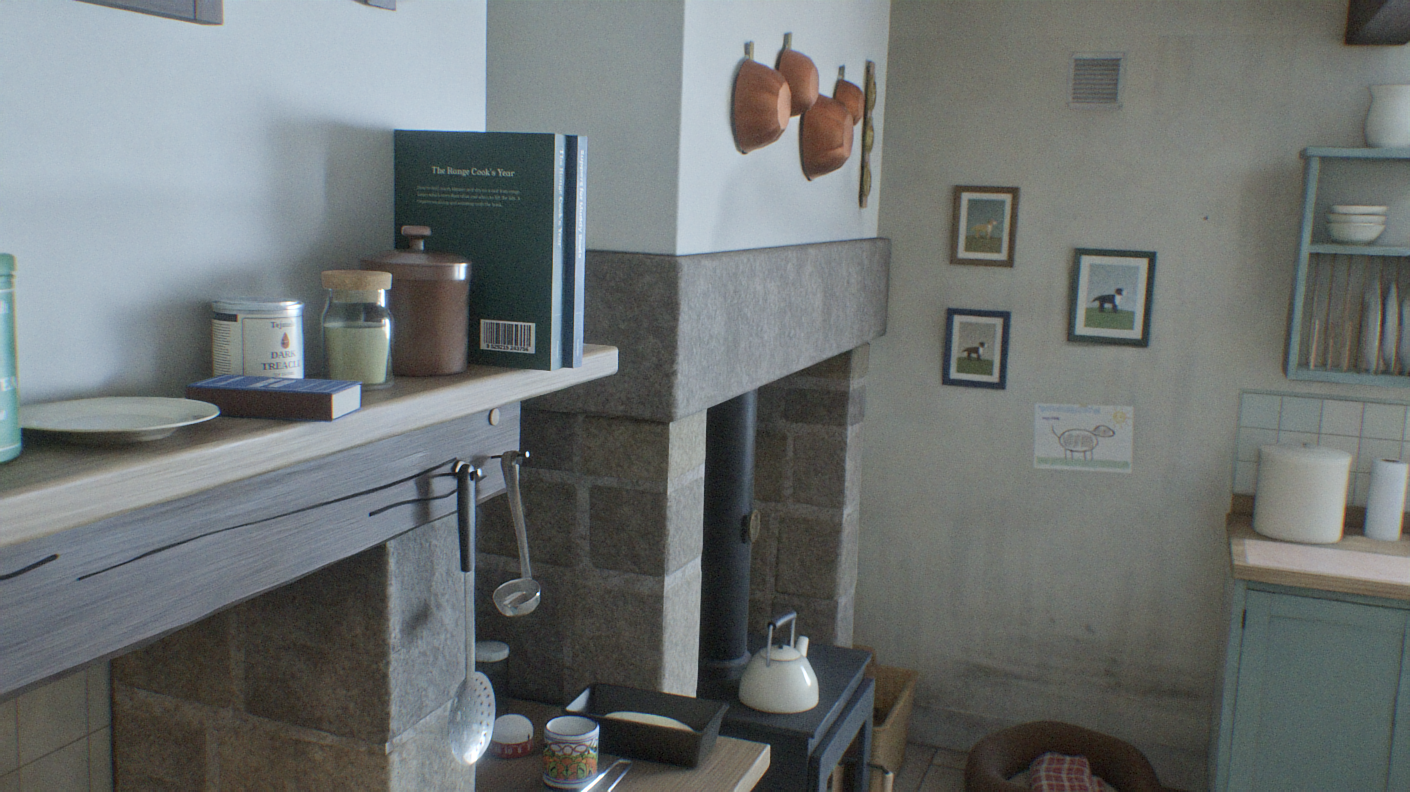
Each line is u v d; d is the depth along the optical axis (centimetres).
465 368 135.1
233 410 106.1
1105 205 408.9
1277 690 354.0
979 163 419.9
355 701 152.1
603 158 220.3
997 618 437.3
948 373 429.5
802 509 355.3
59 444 93.4
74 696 158.6
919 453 438.8
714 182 232.3
